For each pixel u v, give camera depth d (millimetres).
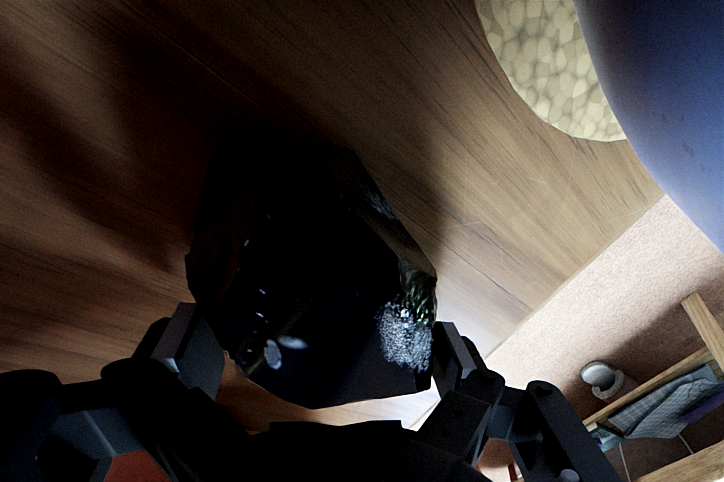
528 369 1014
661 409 1024
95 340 135
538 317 851
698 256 789
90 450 89
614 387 1062
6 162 90
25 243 105
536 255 141
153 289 123
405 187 112
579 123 103
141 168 96
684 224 714
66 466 89
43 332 129
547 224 131
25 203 97
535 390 118
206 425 73
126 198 100
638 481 917
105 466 94
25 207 98
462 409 94
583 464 97
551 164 114
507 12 82
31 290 116
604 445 1203
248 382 169
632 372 1130
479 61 91
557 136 108
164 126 90
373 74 89
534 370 1023
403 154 104
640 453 1351
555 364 1018
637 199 130
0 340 128
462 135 103
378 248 88
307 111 92
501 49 87
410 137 101
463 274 142
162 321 112
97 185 97
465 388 111
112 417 87
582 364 1043
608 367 1060
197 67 82
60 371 144
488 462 1493
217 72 84
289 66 85
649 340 1009
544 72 92
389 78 90
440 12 82
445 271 139
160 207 104
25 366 139
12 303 118
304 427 89
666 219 697
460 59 90
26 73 78
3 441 68
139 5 74
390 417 215
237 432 74
